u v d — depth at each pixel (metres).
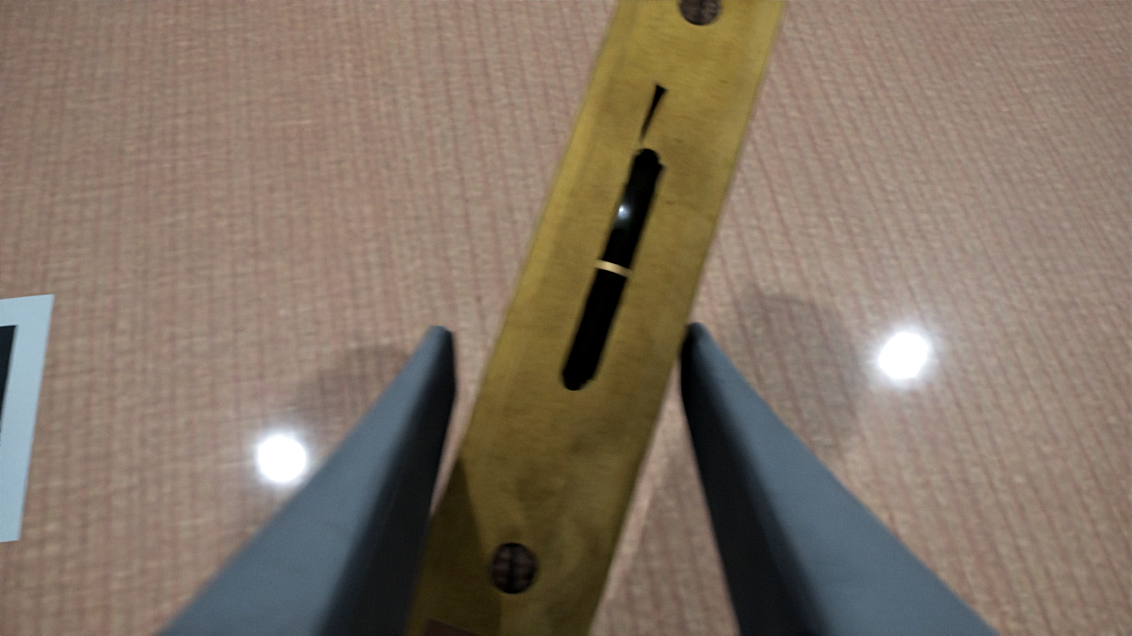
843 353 0.290
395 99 0.331
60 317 0.278
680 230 0.132
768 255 0.307
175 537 0.247
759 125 0.336
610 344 0.128
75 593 0.237
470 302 0.290
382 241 0.299
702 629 0.244
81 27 0.339
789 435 0.101
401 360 0.278
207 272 0.289
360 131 0.322
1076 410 0.285
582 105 0.136
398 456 0.102
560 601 0.120
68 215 0.296
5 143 0.309
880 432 0.277
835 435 0.275
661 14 0.140
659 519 0.258
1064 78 0.361
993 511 0.266
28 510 0.247
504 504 0.123
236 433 0.263
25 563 0.240
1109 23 0.380
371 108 0.328
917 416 0.280
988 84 0.356
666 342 0.128
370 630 0.080
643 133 0.135
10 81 0.324
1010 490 0.270
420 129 0.324
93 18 0.342
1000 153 0.338
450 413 0.138
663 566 0.252
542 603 0.120
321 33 0.345
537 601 0.120
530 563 0.121
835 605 0.071
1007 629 0.249
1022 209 0.325
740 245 0.308
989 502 0.268
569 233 0.131
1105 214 0.327
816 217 0.317
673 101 0.136
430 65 0.340
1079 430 0.282
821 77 0.351
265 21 0.346
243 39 0.341
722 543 0.106
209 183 0.307
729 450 0.101
